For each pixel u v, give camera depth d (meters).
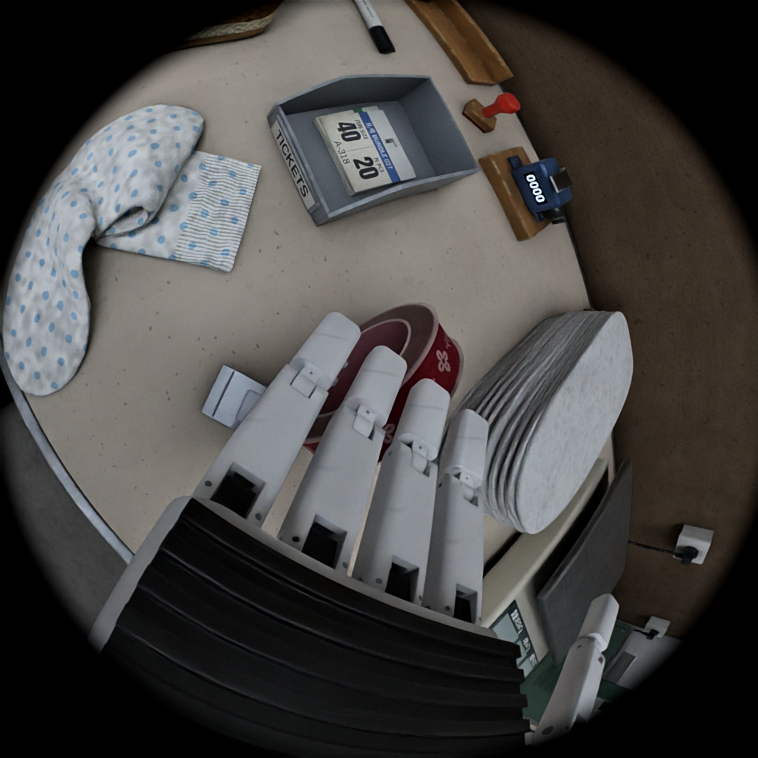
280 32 0.185
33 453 0.589
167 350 0.189
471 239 0.316
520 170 0.306
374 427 0.106
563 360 0.292
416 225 0.280
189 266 0.191
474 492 0.114
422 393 0.126
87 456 0.159
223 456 0.068
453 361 0.181
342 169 0.230
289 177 0.218
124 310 0.170
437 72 0.281
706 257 0.284
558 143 0.360
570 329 0.325
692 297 0.331
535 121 0.361
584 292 0.448
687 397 0.403
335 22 0.209
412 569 0.079
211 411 0.198
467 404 0.311
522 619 0.330
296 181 0.214
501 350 0.347
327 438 0.094
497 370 0.330
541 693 0.451
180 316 0.191
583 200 0.390
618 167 0.318
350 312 0.255
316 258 0.237
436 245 0.293
